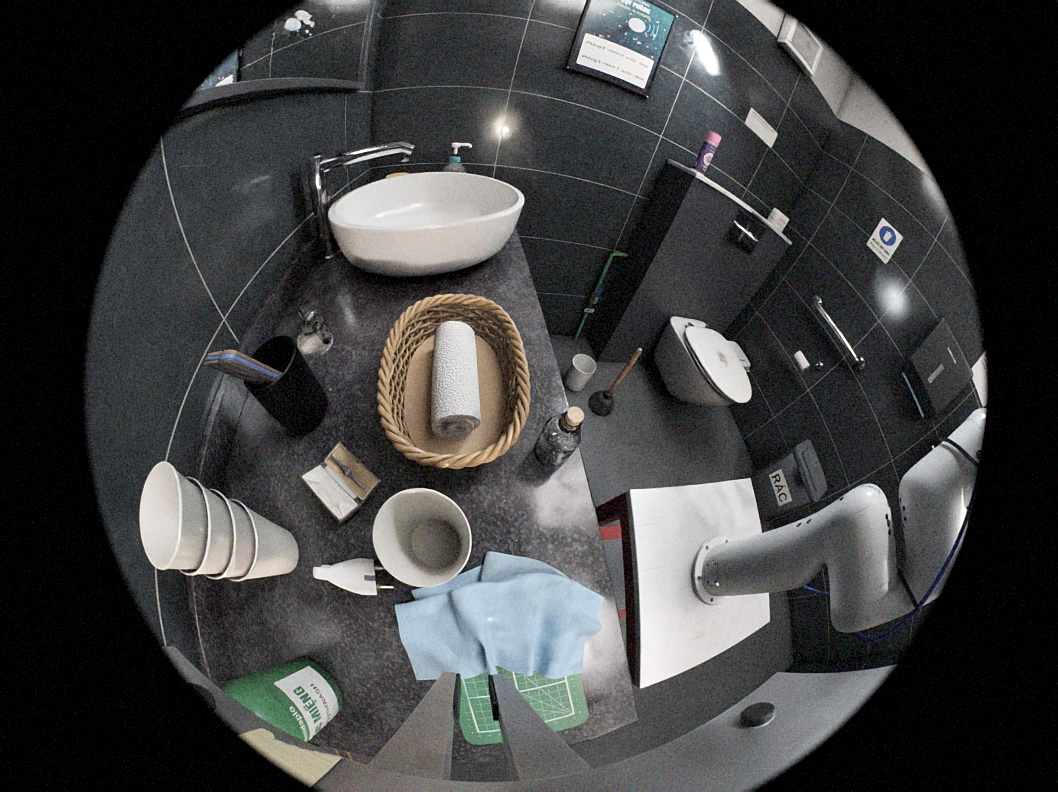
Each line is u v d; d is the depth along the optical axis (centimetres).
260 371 16.3
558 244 110.2
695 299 122.5
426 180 52.4
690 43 27.9
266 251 26.9
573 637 18.9
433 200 56.9
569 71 46.3
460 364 29.1
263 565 11.8
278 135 16.9
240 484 19.0
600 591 23.7
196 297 13.5
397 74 36.8
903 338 38.9
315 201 33.2
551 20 27.8
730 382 103.8
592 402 134.9
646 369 162.3
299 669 8.9
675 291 116.5
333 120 30.0
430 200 56.6
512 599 19.9
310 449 25.0
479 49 36.0
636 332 138.8
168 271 7.6
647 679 22.3
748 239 87.9
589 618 21.0
